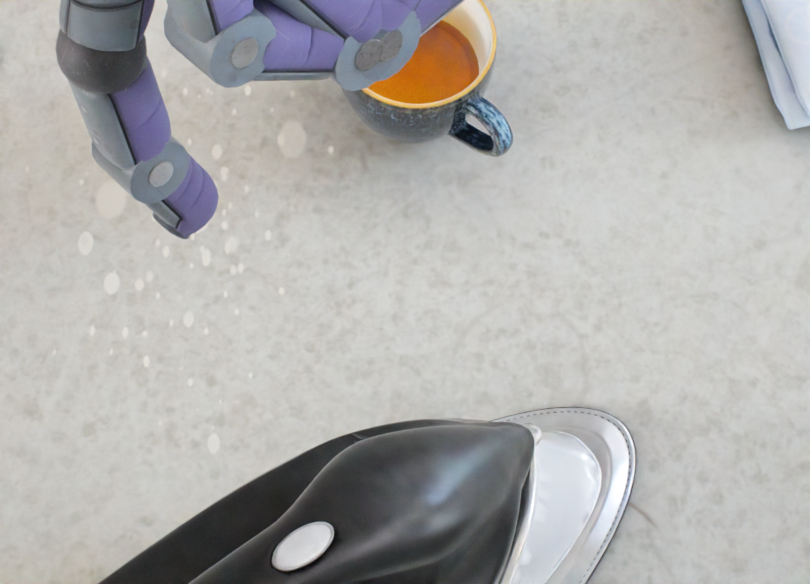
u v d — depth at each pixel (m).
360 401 0.809
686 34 0.883
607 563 0.784
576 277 0.834
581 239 0.841
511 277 0.833
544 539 0.728
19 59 0.870
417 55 0.843
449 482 0.658
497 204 0.847
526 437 0.700
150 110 0.533
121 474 0.794
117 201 0.842
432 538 0.644
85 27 0.508
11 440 0.798
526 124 0.863
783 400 0.814
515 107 0.866
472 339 0.821
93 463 0.795
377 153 0.855
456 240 0.839
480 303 0.828
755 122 0.866
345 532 0.630
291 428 0.803
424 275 0.832
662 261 0.838
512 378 0.815
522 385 0.813
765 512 0.794
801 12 0.870
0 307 0.822
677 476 0.799
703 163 0.857
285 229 0.839
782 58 0.867
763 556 0.786
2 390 0.807
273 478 0.694
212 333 0.819
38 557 0.779
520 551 0.693
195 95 0.864
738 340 0.824
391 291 0.829
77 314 0.821
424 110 0.804
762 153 0.860
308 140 0.857
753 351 0.822
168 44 0.874
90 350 0.815
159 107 0.538
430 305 0.827
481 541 0.674
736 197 0.851
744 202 0.850
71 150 0.852
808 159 0.859
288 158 0.853
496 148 0.815
